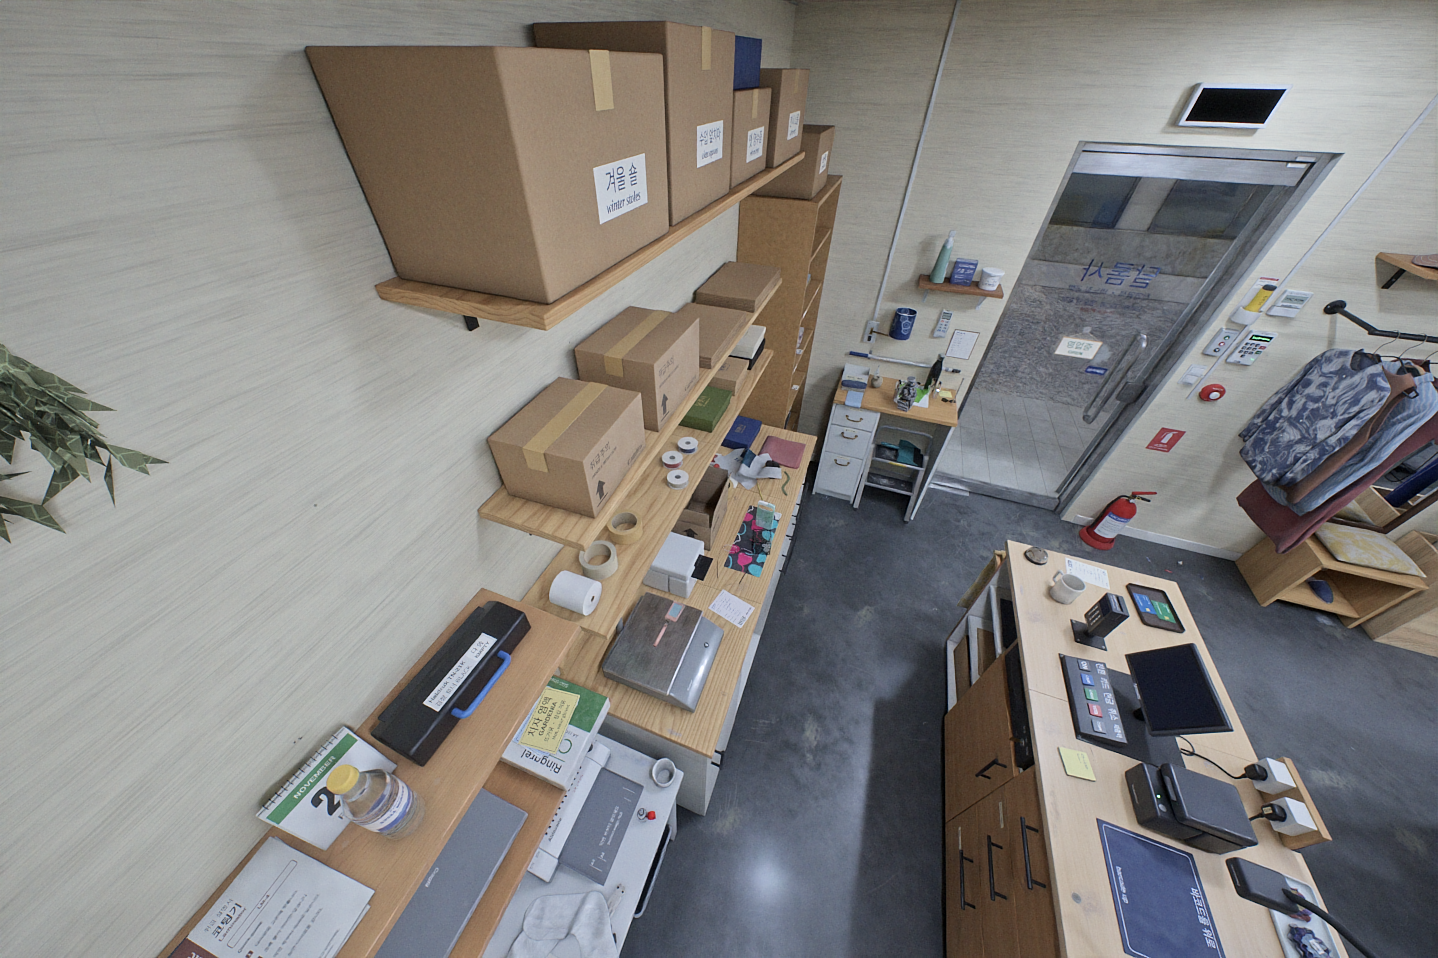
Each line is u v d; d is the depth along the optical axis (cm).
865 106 233.0
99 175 43.1
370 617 82.4
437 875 95.7
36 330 41.9
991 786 164.1
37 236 40.8
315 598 72.2
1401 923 177.8
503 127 50.2
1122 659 162.1
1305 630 270.6
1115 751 139.8
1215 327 237.6
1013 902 134.8
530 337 103.5
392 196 61.0
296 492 65.8
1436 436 194.1
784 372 258.6
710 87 94.0
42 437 35.9
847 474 330.0
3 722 45.8
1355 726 231.2
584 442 92.5
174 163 47.3
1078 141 213.8
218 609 60.4
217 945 64.0
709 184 105.6
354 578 77.6
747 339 217.9
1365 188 191.8
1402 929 176.6
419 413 81.5
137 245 46.3
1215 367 247.0
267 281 56.8
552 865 126.4
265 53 51.6
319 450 67.3
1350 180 192.6
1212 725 123.4
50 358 43.0
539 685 91.7
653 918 177.1
